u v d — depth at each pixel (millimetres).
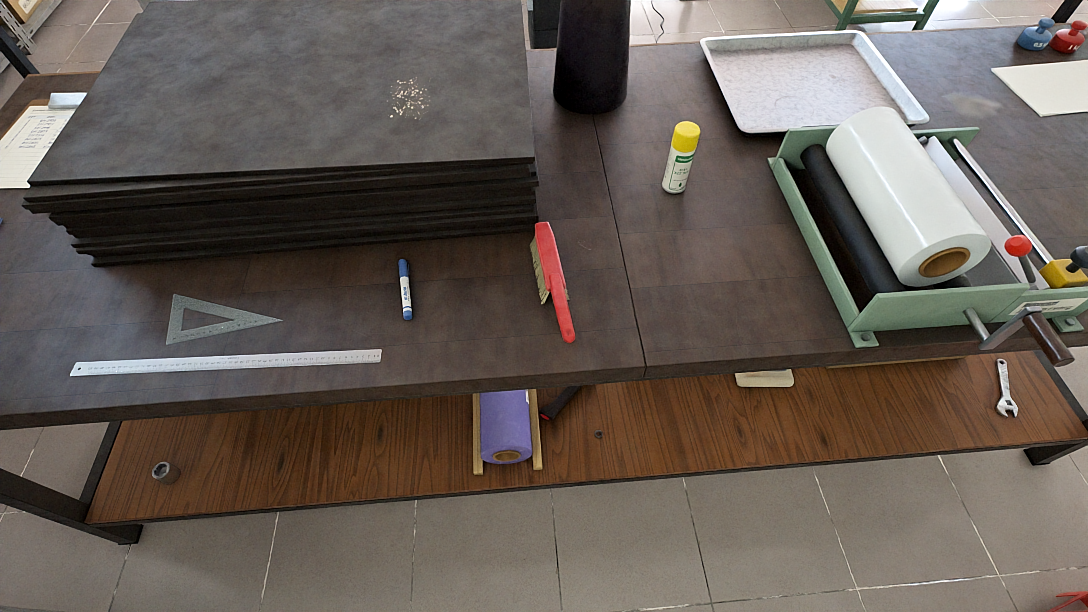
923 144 1189
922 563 1613
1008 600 1557
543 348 974
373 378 941
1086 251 925
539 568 1609
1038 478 1755
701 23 3348
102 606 1557
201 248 1091
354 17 1258
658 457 1553
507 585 1584
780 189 1203
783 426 1605
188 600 1565
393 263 1087
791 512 1697
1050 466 1777
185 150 994
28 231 1139
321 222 1070
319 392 930
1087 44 1529
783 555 1627
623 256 1095
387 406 1646
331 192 1015
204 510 1475
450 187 1022
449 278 1065
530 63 1486
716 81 1435
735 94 1395
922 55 1501
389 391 948
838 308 1016
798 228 1136
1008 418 1617
